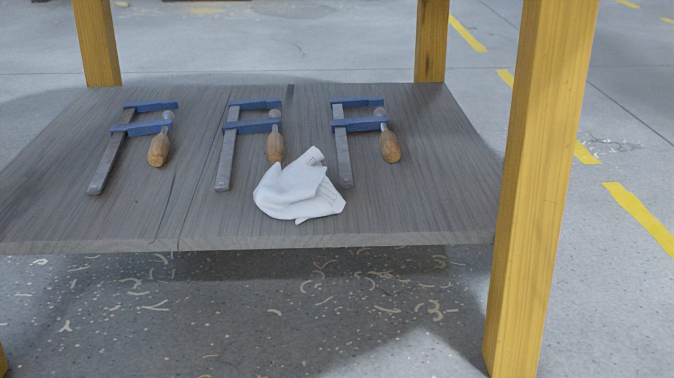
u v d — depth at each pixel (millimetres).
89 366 897
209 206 896
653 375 881
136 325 978
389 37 2685
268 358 912
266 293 1052
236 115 1196
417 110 1257
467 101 1935
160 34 2735
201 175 987
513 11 3186
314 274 1102
